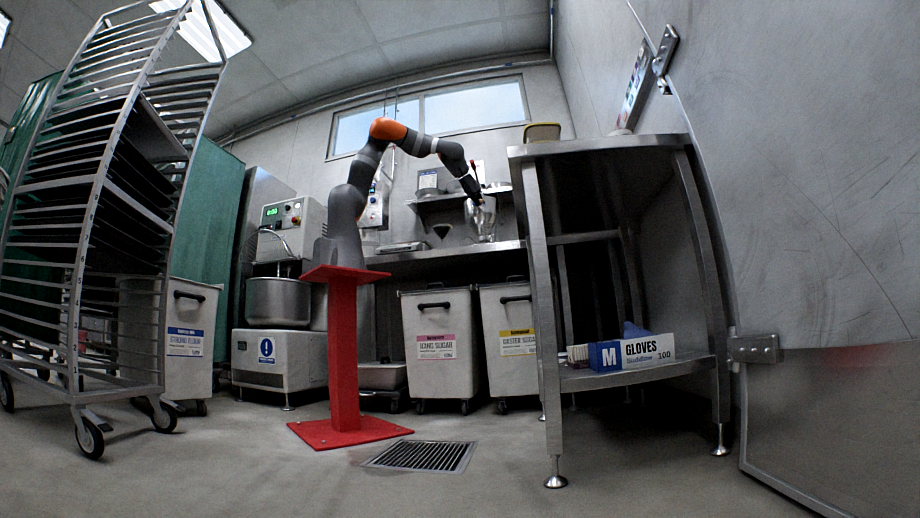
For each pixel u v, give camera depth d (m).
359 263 1.392
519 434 1.155
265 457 0.815
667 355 0.732
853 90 0.183
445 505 0.615
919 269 0.115
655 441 0.826
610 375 0.714
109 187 0.598
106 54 0.643
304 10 2.107
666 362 0.727
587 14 1.497
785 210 0.385
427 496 0.664
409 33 2.555
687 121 0.679
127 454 0.500
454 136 2.733
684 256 0.969
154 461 0.538
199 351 1.178
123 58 0.673
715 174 0.601
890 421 0.123
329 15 2.219
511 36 2.654
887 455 0.107
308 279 1.425
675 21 0.590
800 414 0.319
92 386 0.991
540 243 0.827
